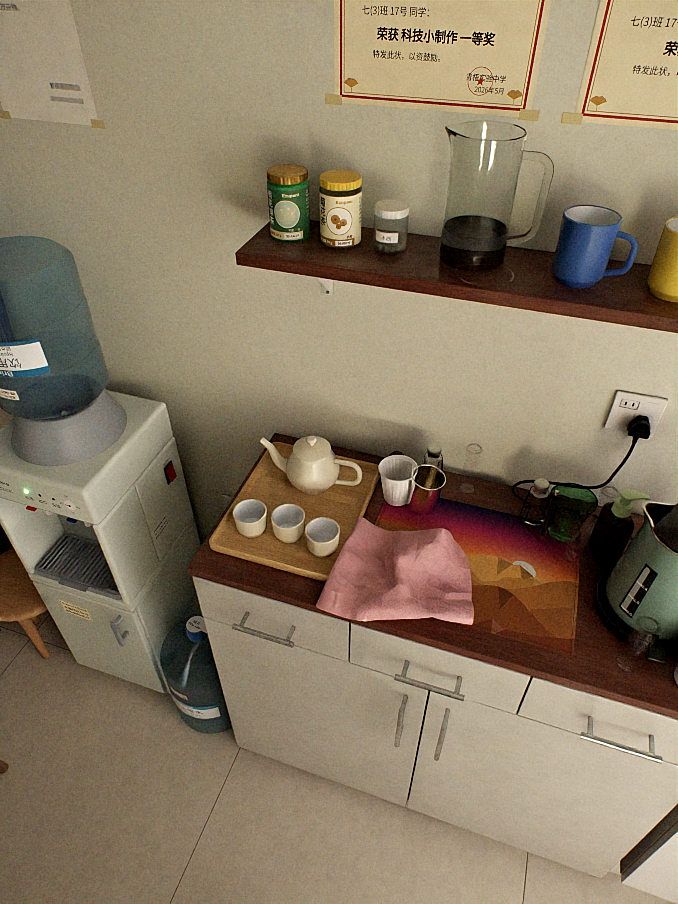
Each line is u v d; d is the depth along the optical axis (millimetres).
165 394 1528
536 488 1193
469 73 882
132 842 1572
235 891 1494
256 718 1519
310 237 1046
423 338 1186
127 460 1361
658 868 1305
